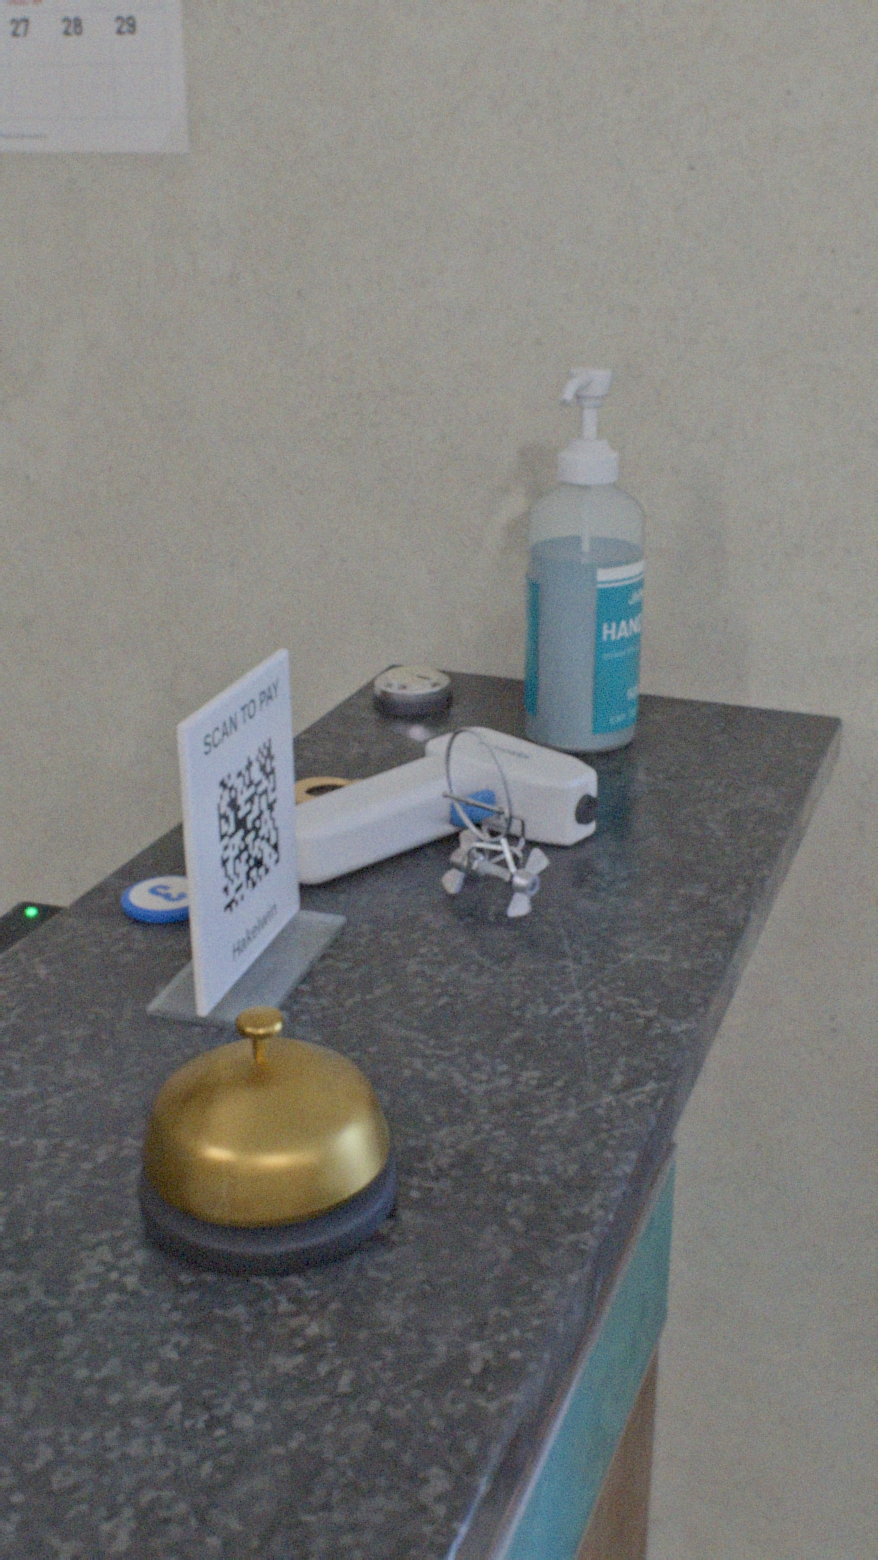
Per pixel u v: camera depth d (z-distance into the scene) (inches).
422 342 39.64
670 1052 24.41
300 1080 20.03
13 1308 19.22
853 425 36.53
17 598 47.11
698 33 34.79
